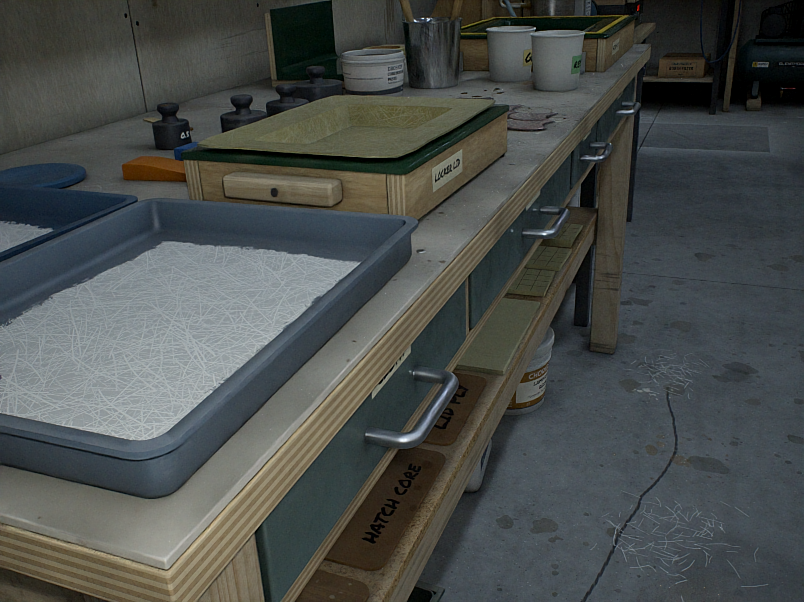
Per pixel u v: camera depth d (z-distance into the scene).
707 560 1.502
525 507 1.668
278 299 0.578
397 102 0.979
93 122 1.273
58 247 0.634
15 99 1.129
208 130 1.206
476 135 0.861
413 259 0.658
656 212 3.458
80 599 0.459
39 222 0.787
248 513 0.396
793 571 1.467
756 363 2.191
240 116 1.057
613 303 2.211
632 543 1.554
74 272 0.649
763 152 4.346
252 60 1.673
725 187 3.763
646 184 3.867
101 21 1.264
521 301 1.595
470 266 0.715
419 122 0.950
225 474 0.392
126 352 0.509
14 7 1.109
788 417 1.938
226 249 0.685
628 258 2.966
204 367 0.487
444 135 0.808
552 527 1.607
